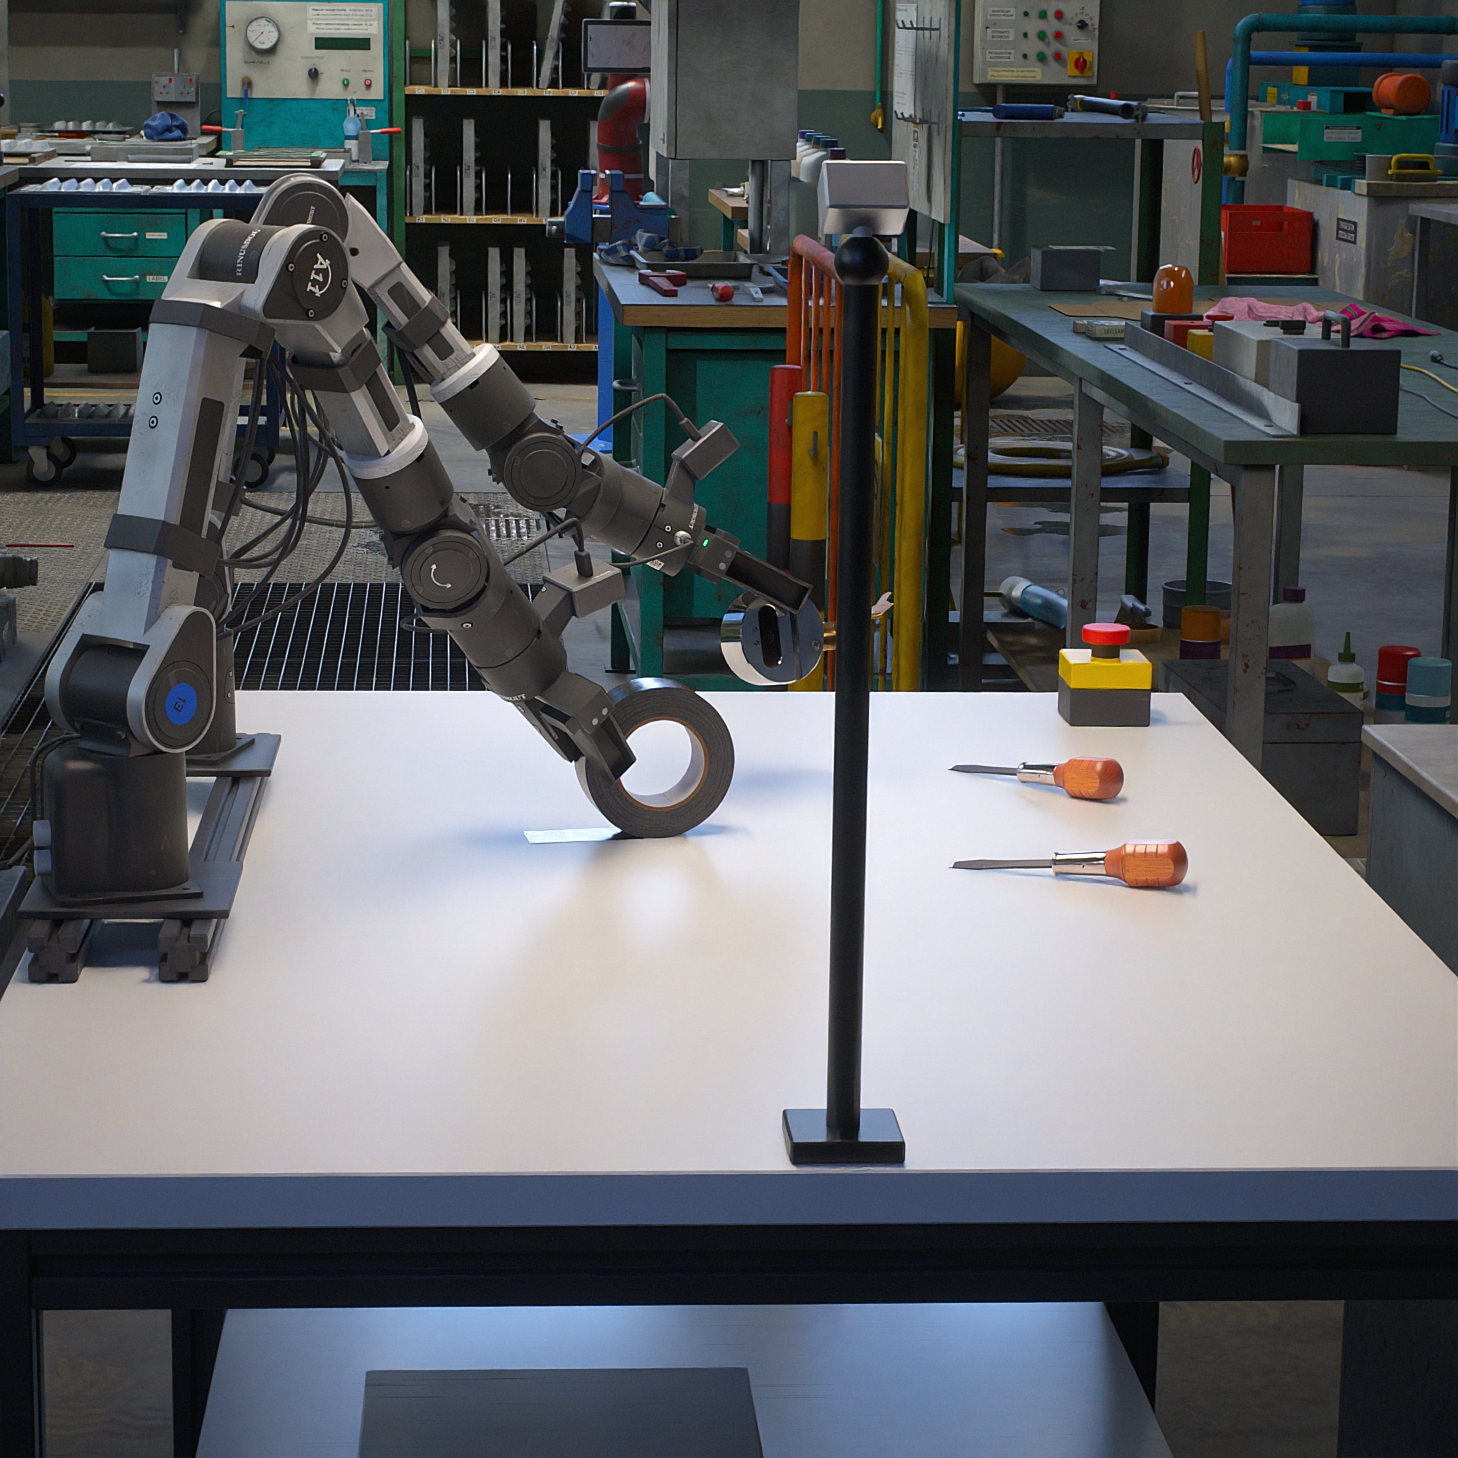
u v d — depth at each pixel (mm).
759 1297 1897
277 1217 1862
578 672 7539
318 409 2617
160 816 2266
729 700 3126
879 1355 3119
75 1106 1964
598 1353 3114
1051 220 13514
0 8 10527
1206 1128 1954
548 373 13487
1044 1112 1978
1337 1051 2102
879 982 2235
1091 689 3028
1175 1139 1935
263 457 10638
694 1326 3181
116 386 10914
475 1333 3157
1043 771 2781
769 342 6292
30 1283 1873
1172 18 13400
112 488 10215
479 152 12943
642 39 11124
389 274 2643
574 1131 1933
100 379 10992
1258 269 11561
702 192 13397
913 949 2314
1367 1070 2065
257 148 12769
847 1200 1879
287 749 2897
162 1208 1857
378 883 2466
